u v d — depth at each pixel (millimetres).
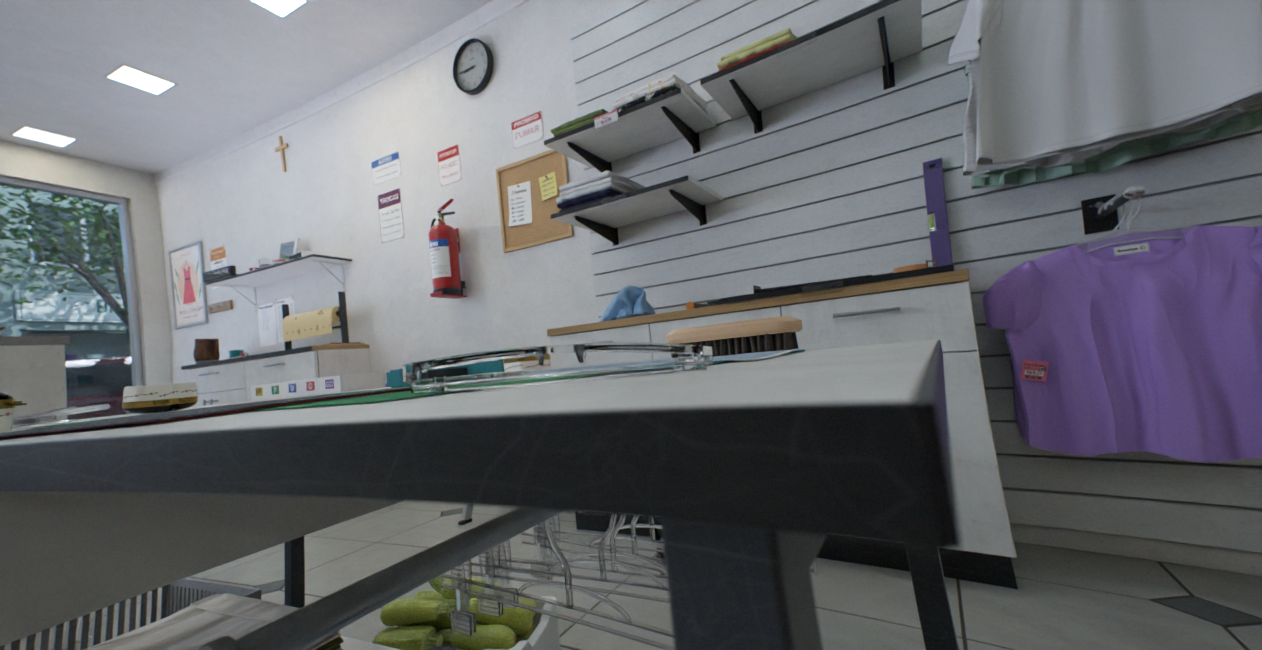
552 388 197
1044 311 1487
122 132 4013
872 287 1518
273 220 3902
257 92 3538
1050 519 1683
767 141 2079
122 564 424
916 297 1475
